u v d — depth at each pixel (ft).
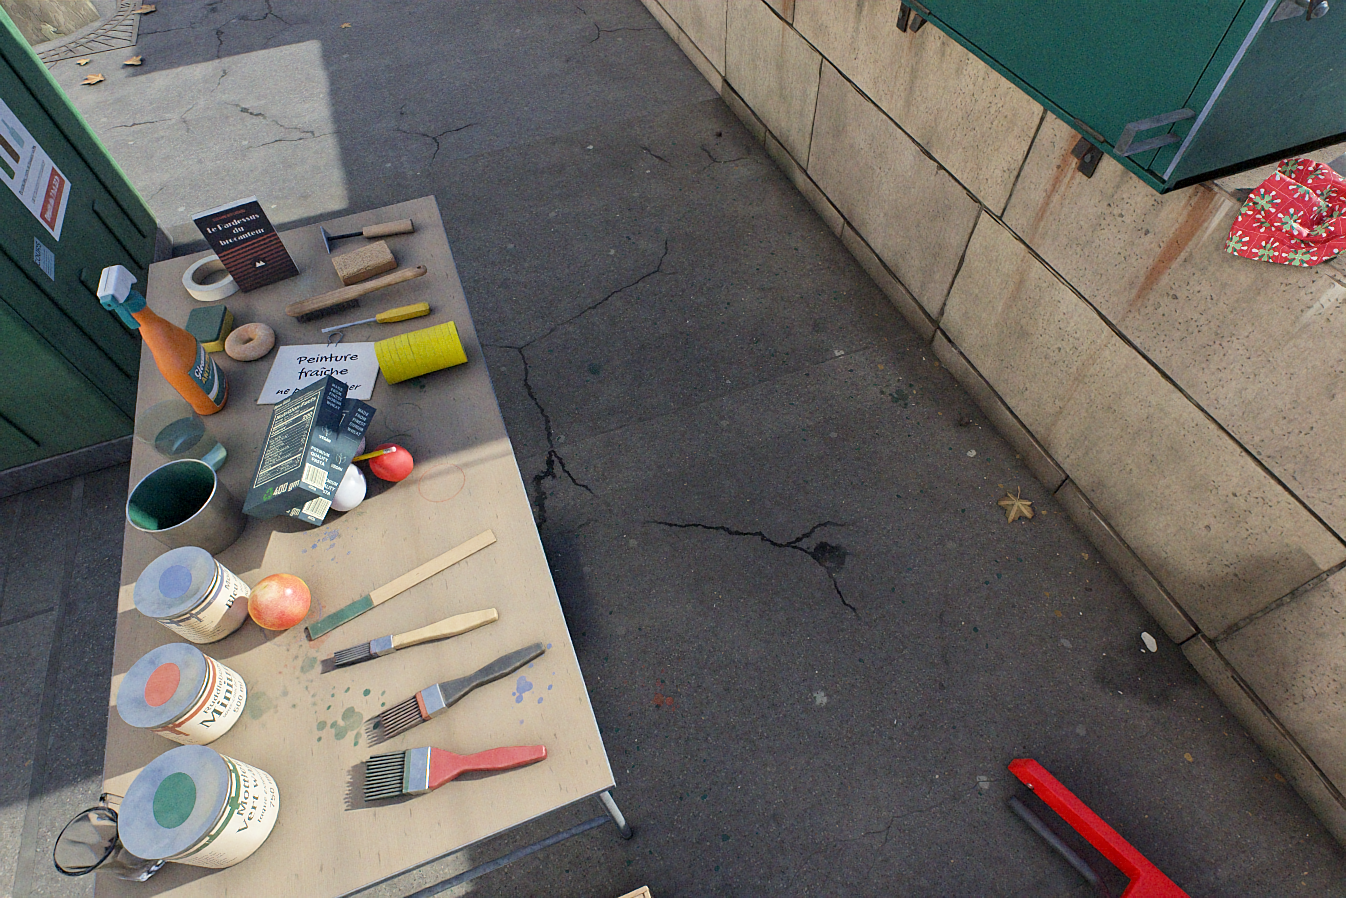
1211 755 5.037
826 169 8.359
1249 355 4.295
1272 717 4.915
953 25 5.254
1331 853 4.661
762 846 4.806
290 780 2.815
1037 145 5.320
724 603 5.841
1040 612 5.702
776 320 7.739
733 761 5.128
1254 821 4.786
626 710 5.365
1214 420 4.677
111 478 6.801
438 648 3.114
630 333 7.700
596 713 5.359
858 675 5.458
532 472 6.673
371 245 4.627
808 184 8.831
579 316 7.882
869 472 6.543
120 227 7.645
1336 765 4.583
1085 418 5.719
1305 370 4.016
